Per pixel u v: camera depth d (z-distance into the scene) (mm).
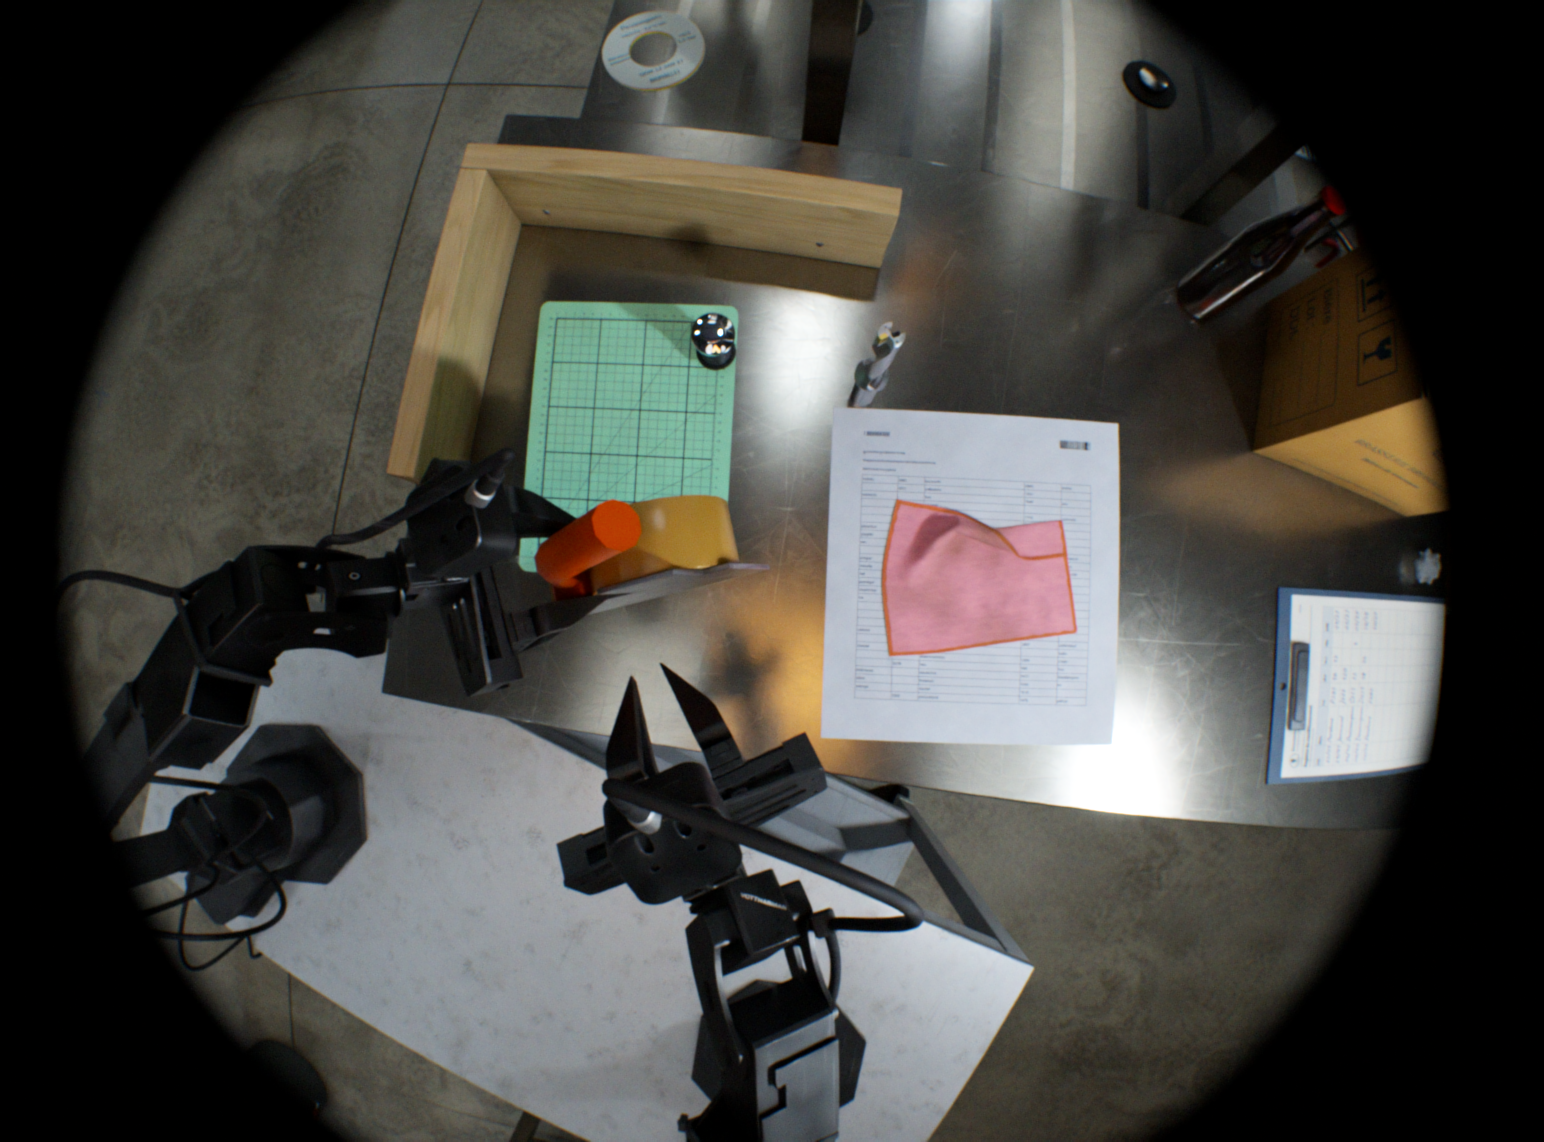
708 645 639
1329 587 631
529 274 659
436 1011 700
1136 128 842
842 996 695
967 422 645
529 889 706
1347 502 635
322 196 1503
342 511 1463
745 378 650
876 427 646
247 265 1499
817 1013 266
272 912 708
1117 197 837
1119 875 1398
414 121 1508
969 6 855
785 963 698
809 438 646
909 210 656
